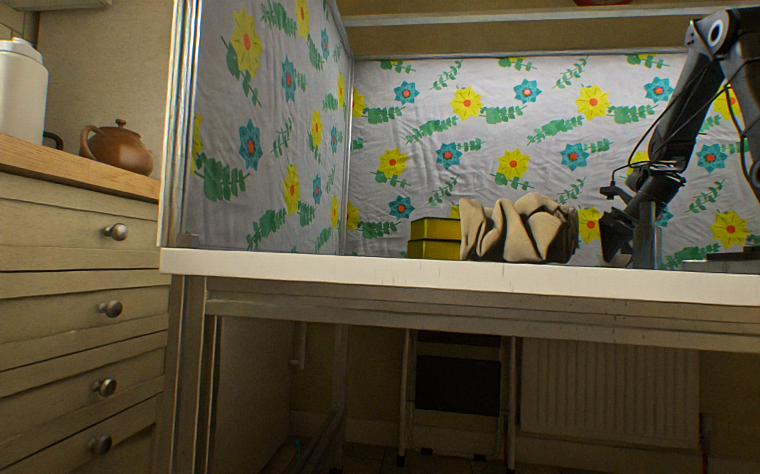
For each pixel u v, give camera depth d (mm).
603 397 1427
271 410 1373
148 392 858
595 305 419
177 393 480
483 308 445
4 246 556
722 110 1326
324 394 1675
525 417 1460
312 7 1031
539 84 1411
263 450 1318
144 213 825
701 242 1313
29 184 587
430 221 674
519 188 1401
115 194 761
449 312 450
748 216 1298
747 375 1449
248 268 463
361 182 1480
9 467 575
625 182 1355
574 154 1382
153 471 884
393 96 1480
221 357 1025
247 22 678
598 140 1374
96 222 717
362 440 1626
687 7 1148
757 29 575
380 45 1720
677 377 1395
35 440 612
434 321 441
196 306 480
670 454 1460
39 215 612
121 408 783
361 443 1625
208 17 561
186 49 489
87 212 697
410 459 1511
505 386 1570
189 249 475
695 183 1325
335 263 449
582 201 1370
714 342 402
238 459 1142
